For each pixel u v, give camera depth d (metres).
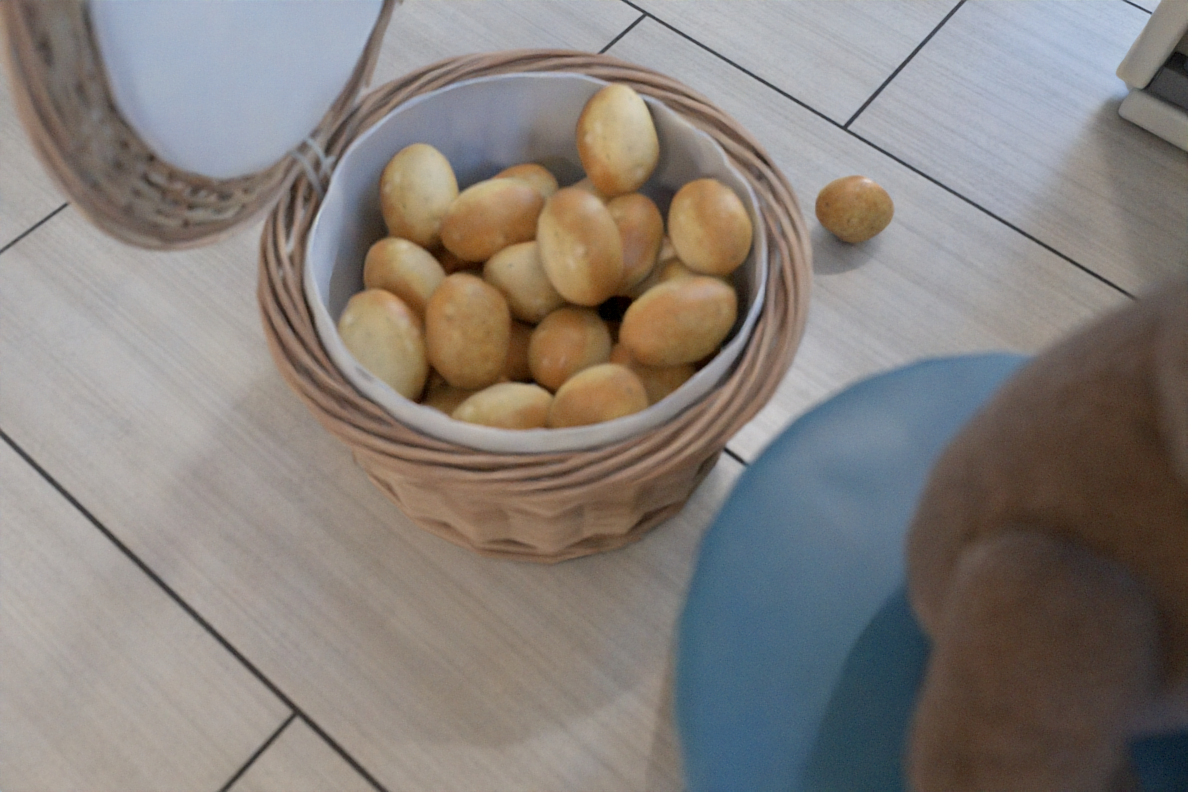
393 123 0.583
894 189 0.764
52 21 0.341
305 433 0.649
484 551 0.602
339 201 0.568
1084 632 0.188
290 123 0.491
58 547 0.607
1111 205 0.764
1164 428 0.194
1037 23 0.857
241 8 0.413
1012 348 0.700
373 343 0.524
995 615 0.196
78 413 0.650
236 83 0.433
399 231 0.578
